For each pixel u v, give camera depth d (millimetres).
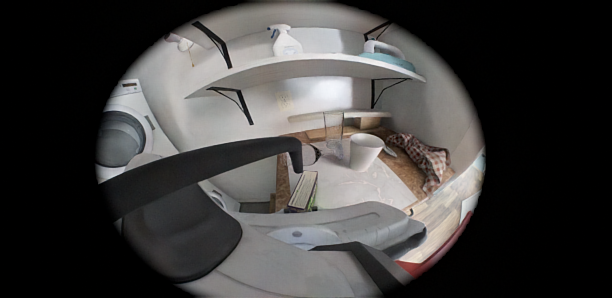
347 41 172
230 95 365
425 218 380
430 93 116
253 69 155
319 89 380
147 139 246
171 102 299
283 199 214
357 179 217
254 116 460
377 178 202
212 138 516
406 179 168
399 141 261
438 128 147
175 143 492
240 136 531
